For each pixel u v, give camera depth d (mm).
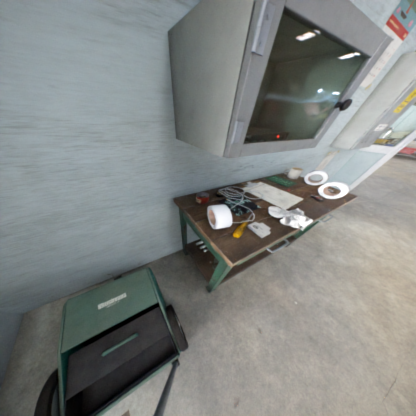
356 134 1061
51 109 339
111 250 840
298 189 903
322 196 839
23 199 445
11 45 261
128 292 825
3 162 365
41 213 501
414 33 729
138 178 581
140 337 702
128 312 745
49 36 272
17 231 506
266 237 540
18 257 583
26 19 251
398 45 733
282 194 830
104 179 519
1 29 247
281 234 557
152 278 900
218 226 502
